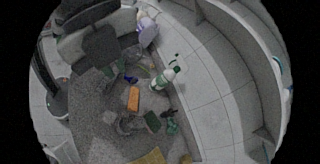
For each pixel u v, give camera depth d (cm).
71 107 14.3
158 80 38.4
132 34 7.6
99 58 5.3
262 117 13.1
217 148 29.4
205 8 19.0
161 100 46.2
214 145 31.2
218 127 31.2
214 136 32.1
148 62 55.4
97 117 20.3
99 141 16.8
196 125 40.4
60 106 32.5
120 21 5.2
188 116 44.2
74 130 12.1
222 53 28.7
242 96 23.1
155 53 58.1
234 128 24.7
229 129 26.6
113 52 5.9
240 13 12.7
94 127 18.0
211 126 34.1
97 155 13.5
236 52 23.2
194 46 38.9
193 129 41.6
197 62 38.9
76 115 14.9
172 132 36.9
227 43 25.6
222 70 29.9
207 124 35.8
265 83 9.6
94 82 24.4
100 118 21.0
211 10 16.8
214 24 25.9
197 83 39.9
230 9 16.3
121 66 11.7
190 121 43.2
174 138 38.4
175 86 50.1
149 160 23.5
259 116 14.8
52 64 35.1
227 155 23.6
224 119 29.3
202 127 37.7
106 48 5.1
